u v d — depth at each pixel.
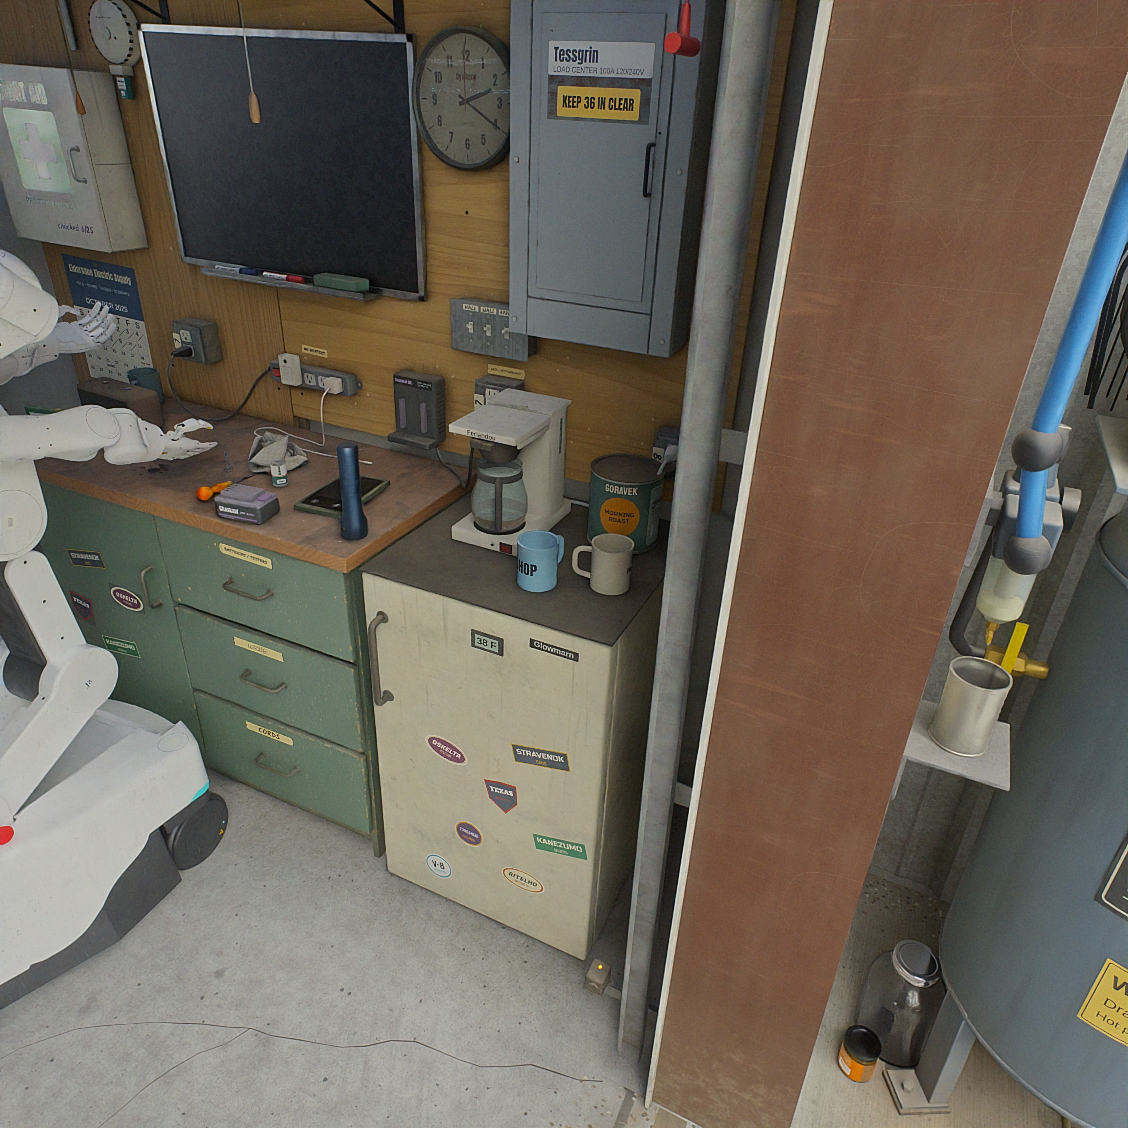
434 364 2.023
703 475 1.116
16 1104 1.613
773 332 0.907
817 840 1.197
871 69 0.782
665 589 1.187
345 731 1.933
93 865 1.776
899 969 1.664
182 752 1.917
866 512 0.961
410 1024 1.765
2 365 1.790
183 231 2.168
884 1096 1.684
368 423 2.194
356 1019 1.770
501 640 1.552
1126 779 1.161
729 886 1.312
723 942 1.373
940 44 0.753
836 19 0.777
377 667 1.687
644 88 1.447
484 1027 1.765
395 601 1.635
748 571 1.059
